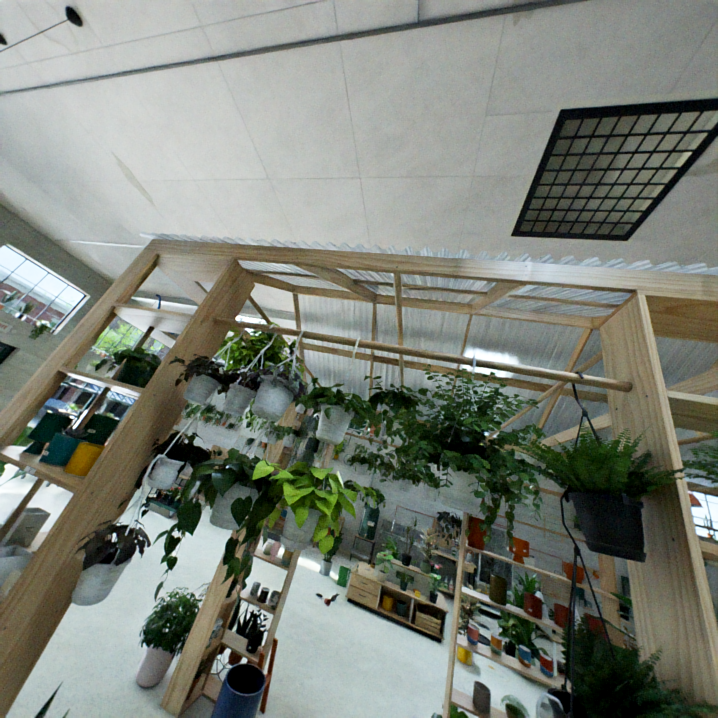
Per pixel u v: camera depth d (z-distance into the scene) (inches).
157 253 52.93
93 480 33.00
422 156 111.55
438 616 182.02
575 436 80.98
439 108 96.61
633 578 25.61
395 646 150.08
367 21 83.08
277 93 105.95
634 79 78.87
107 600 117.24
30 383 41.79
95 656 89.97
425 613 185.74
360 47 88.47
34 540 43.80
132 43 104.45
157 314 45.53
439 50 84.30
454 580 273.59
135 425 36.68
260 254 47.43
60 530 30.70
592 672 21.26
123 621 108.41
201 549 197.55
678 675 20.31
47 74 123.73
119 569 30.46
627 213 116.73
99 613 108.70
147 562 157.52
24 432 126.86
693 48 71.64
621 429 30.65
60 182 186.09
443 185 119.34
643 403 28.23
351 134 111.53
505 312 88.63
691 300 30.87
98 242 242.75
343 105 103.55
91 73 118.20
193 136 130.83
